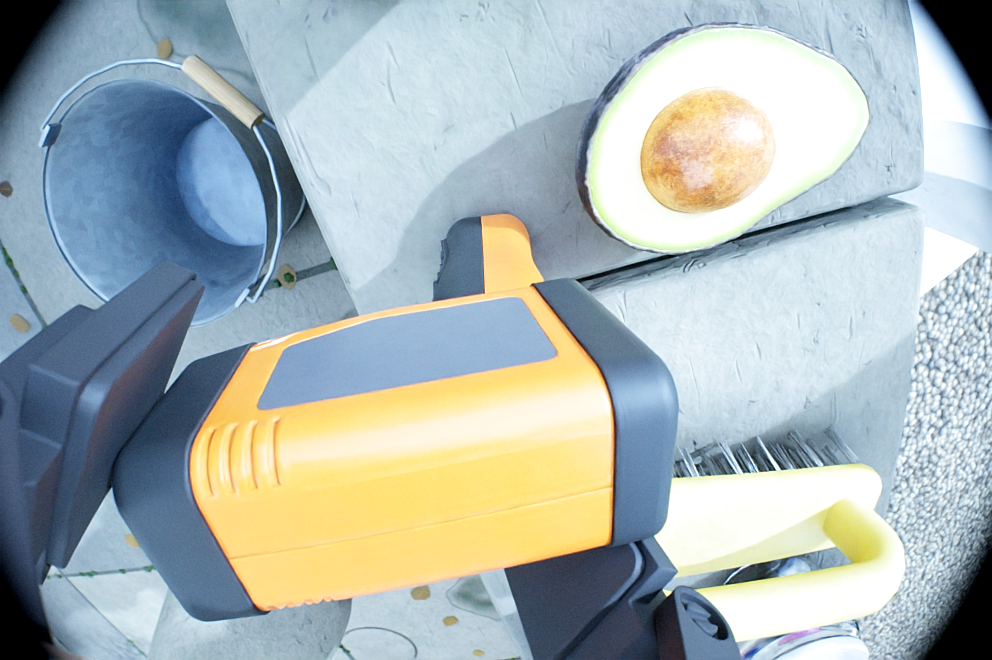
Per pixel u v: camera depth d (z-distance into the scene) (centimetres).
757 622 16.4
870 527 18.4
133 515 5.6
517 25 15.5
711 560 21.6
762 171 12.9
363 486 6.1
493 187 17.9
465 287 11.0
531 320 8.3
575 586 8.1
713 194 13.1
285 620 50.6
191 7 60.0
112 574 115.7
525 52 15.9
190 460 5.9
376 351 7.9
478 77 16.2
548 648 8.0
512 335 7.8
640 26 15.4
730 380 21.4
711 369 21.2
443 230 18.6
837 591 16.2
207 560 6.1
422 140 17.2
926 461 83.2
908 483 85.6
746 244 19.6
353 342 8.3
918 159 17.0
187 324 7.5
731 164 12.5
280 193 48.1
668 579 7.4
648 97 13.0
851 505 19.5
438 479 6.2
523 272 11.6
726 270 19.2
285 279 77.9
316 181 17.8
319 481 5.9
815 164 14.5
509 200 18.1
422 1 15.2
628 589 7.4
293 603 6.8
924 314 69.3
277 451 5.9
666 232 14.9
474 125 16.9
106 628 129.4
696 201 13.5
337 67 16.1
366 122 16.9
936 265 64.3
